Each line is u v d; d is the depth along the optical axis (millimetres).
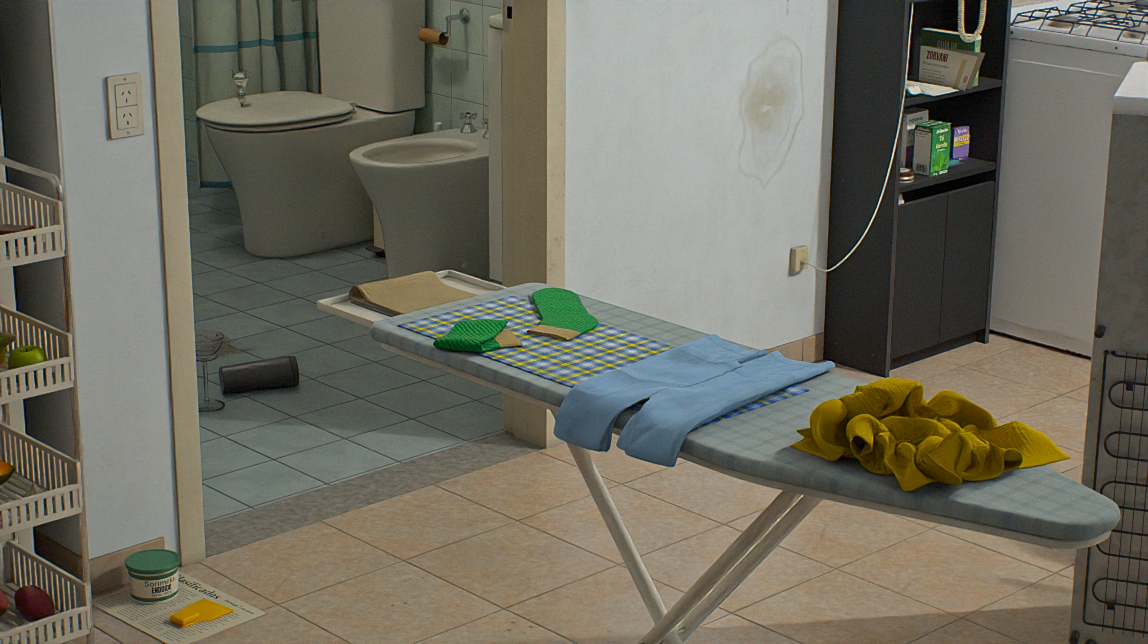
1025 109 5504
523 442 4907
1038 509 2274
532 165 4700
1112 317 3556
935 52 5360
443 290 3114
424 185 5968
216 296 6035
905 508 2334
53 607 3797
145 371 4058
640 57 4803
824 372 2715
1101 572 3689
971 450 2348
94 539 4063
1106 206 3508
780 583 4154
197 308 5921
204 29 6600
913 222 5308
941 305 5473
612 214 4853
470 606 4044
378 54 6458
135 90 3894
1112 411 3602
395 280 3113
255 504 4532
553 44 4596
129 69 3886
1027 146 5522
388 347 2895
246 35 6687
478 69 6401
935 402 2443
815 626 3968
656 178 4929
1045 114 5461
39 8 3771
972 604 4067
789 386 2655
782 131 5205
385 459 4795
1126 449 3612
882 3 5138
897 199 5239
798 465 2395
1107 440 3619
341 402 5167
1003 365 5476
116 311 3983
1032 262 5584
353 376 5358
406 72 6494
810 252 5387
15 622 3800
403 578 4167
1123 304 3544
